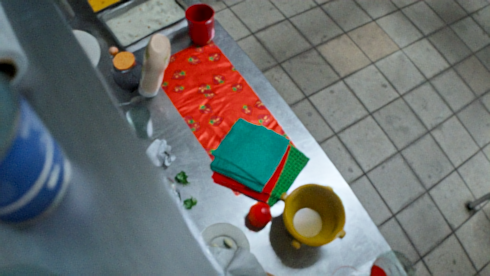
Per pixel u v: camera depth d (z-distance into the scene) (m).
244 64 1.070
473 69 2.042
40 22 0.449
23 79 0.427
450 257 1.768
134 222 0.375
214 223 0.959
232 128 1.010
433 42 2.104
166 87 1.063
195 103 1.045
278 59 2.107
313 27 2.158
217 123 1.025
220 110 1.035
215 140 1.013
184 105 1.045
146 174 0.386
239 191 0.971
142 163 0.390
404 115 1.980
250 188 0.957
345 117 1.993
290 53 2.114
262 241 0.941
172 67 1.080
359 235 0.929
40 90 0.421
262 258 0.930
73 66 0.426
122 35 1.097
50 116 0.411
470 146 1.913
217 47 1.090
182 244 0.367
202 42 1.070
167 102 1.052
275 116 1.023
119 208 0.379
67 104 0.413
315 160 0.985
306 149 0.994
